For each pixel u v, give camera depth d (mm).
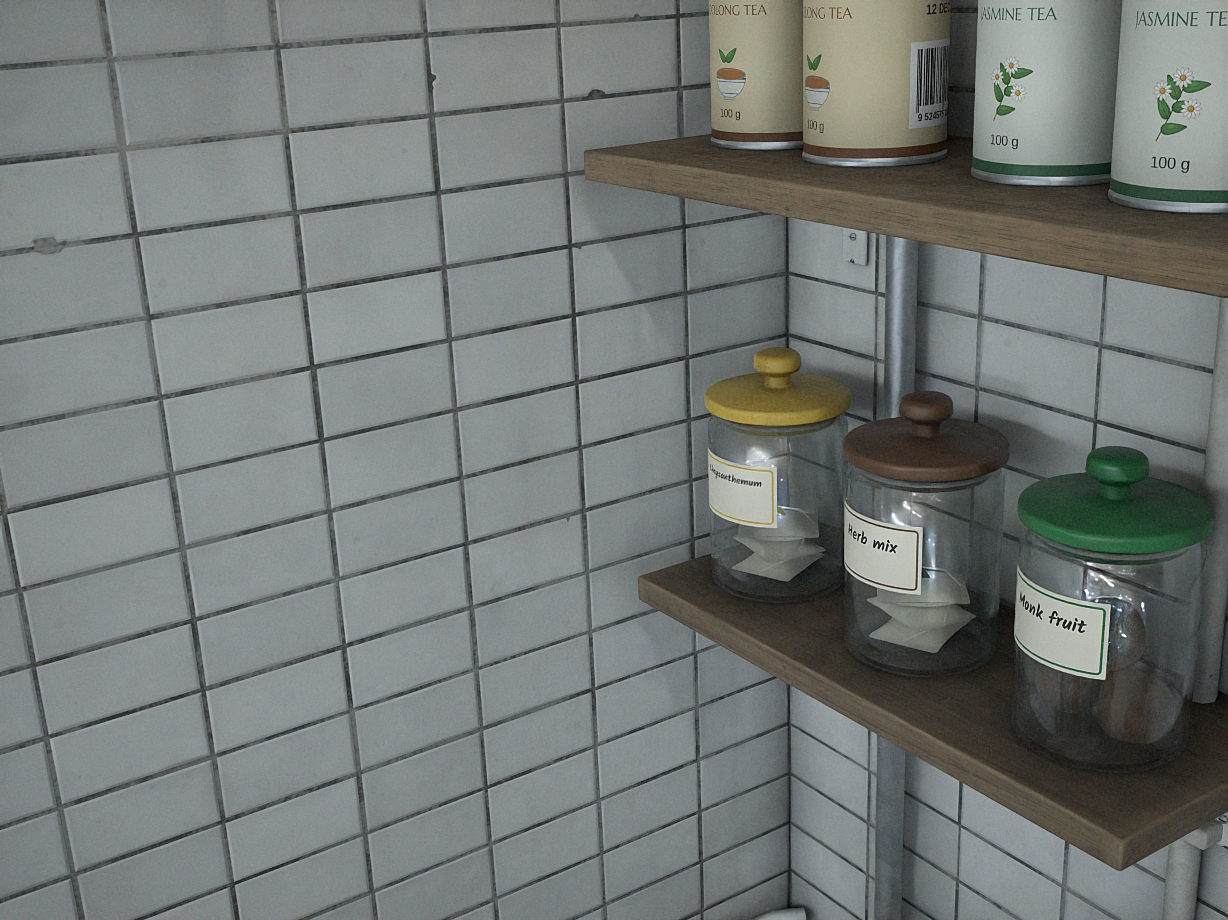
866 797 1225
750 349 1161
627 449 1117
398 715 1060
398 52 934
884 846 1163
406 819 1087
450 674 1077
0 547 872
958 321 1022
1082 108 763
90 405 881
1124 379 916
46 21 814
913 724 888
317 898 1060
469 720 1097
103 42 834
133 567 921
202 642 960
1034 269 957
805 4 873
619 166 961
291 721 1012
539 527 1089
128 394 892
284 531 973
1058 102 763
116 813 956
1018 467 1006
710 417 1155
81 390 875
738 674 1243
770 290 1157
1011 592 1036
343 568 1005
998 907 1119
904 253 1007
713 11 956
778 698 1278
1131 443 923
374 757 1058
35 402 862
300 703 1012
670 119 1064
